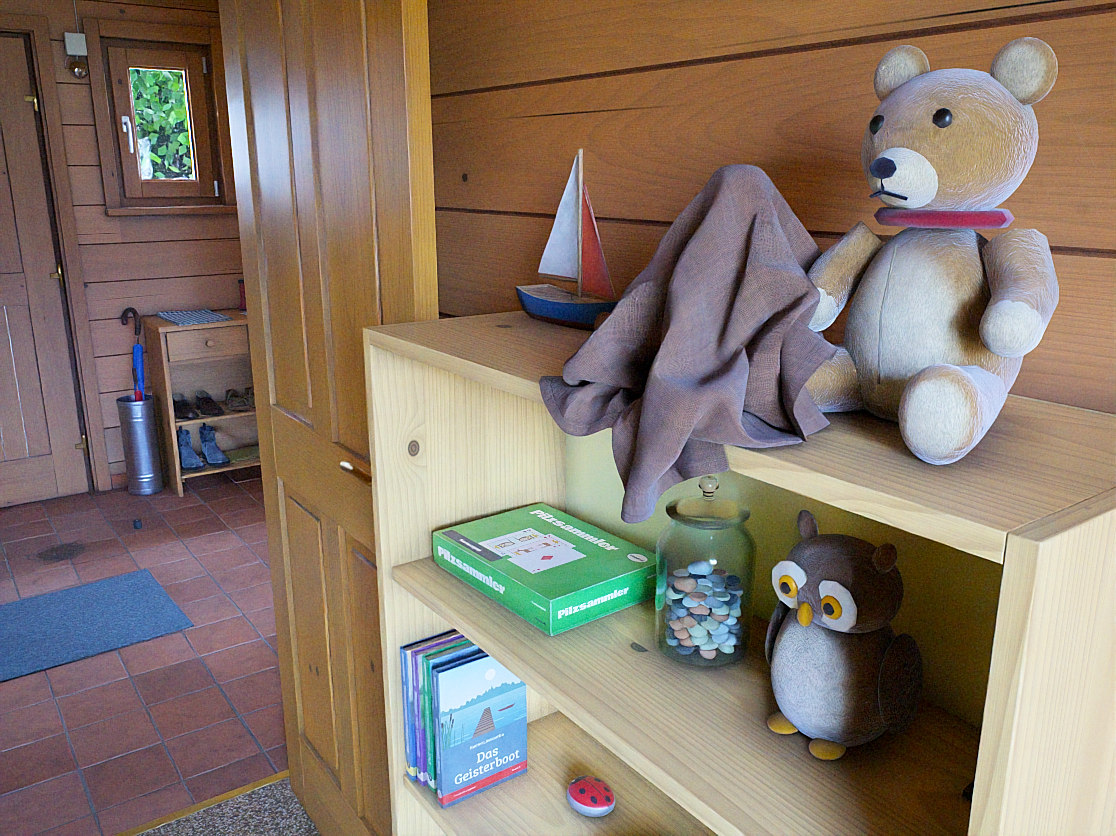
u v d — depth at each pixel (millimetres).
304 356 1739
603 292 1038
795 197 917
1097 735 549
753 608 1023
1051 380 739
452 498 1180
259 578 3495
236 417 4758
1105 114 677
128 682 2790
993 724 488
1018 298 564
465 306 1483
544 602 965
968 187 587
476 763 1174
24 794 2290
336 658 1837
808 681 767
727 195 672
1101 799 576
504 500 1230
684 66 1013
